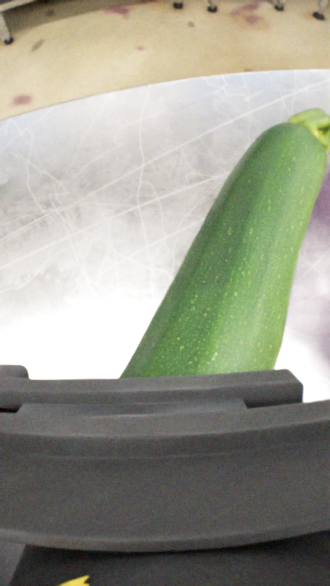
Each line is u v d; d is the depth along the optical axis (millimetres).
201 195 178
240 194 139
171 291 134
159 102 192
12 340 164
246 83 195
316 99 192
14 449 54
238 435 53
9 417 58
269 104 191
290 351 159
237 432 53
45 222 177
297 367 158
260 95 192
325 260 169
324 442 53
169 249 172
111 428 56
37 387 72
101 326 164
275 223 132
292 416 55
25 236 175
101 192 180
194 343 116
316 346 159
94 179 181
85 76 1249
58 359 161
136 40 1292
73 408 68
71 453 54
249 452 53
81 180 182
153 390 70
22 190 182
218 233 134
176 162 182
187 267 136
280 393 70
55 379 76
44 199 180
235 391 70
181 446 53
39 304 167
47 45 1307
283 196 136
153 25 1314
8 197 181
